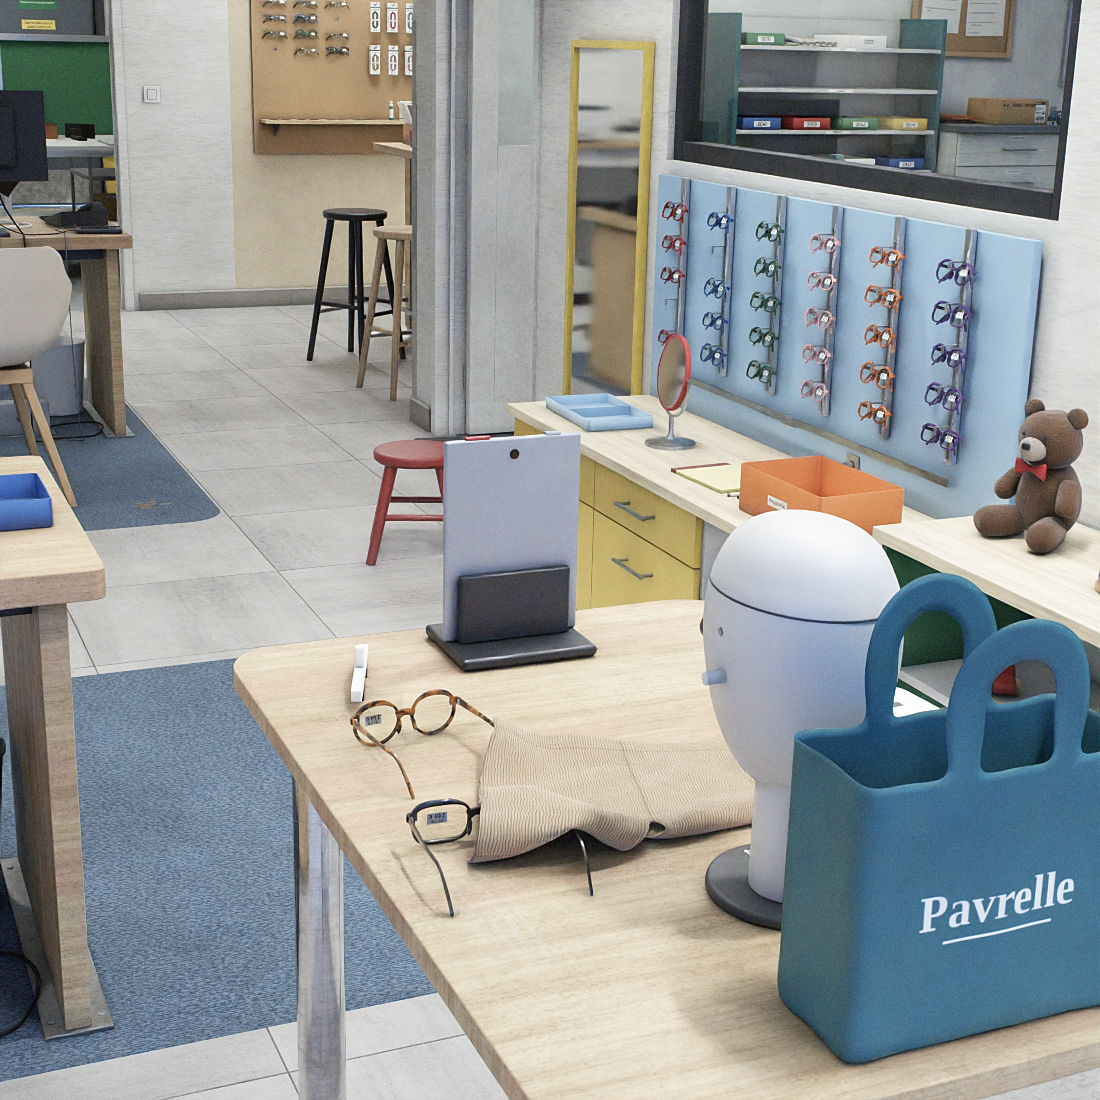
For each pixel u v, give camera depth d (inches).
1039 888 49.78
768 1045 49.76
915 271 138.54
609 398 178.99
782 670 53.55
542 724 72.57
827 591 52.90
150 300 360.13
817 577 53.04
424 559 194.70
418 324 257.95
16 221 253.74
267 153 361.90
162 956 110.09
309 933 81.06
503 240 248.47
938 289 135.94
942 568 114.91
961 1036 50.23
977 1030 50.32
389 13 361.47
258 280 368.54
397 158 373.39
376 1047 100.82
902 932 48.12
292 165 364.70
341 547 198.41
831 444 152.54
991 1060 49.31
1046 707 53.57
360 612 176.35
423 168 249.39
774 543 54.24
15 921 113.67
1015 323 127.60
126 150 349.90
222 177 359.54
